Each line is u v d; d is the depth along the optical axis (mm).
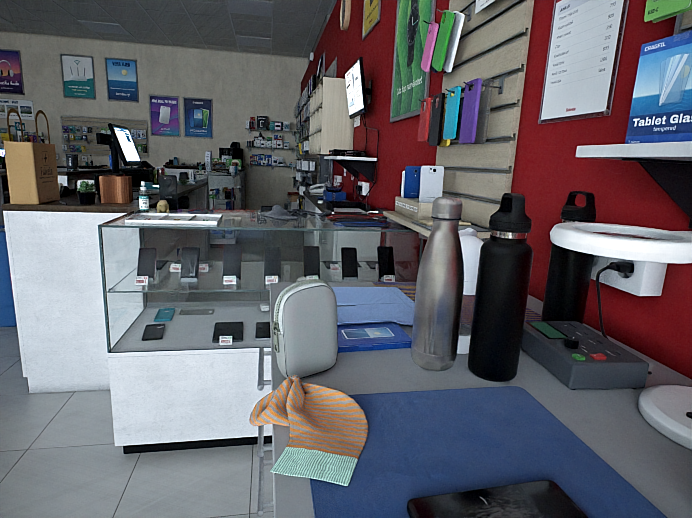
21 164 1979
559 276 796
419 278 653
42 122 8056
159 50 8144
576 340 662
